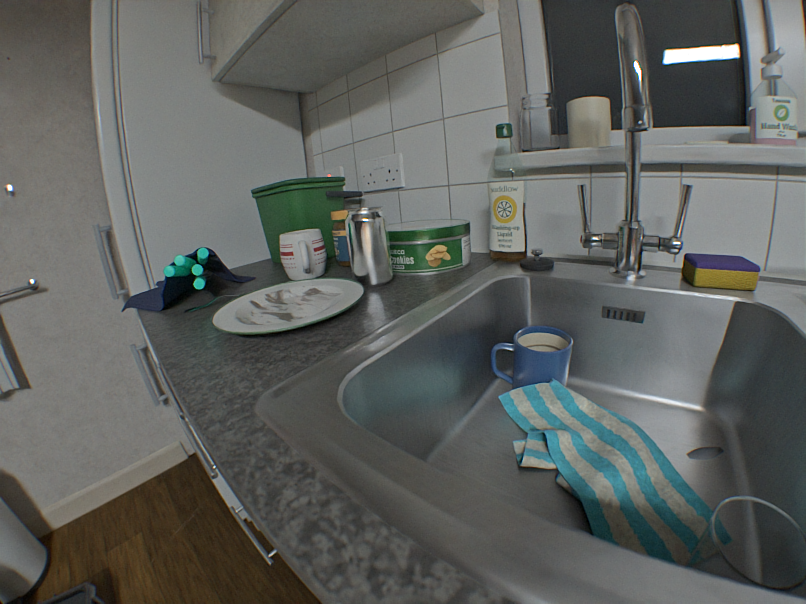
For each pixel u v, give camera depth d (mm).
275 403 201
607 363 395
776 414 191
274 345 300
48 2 539
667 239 352
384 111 710
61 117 690
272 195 677
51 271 741
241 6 471
